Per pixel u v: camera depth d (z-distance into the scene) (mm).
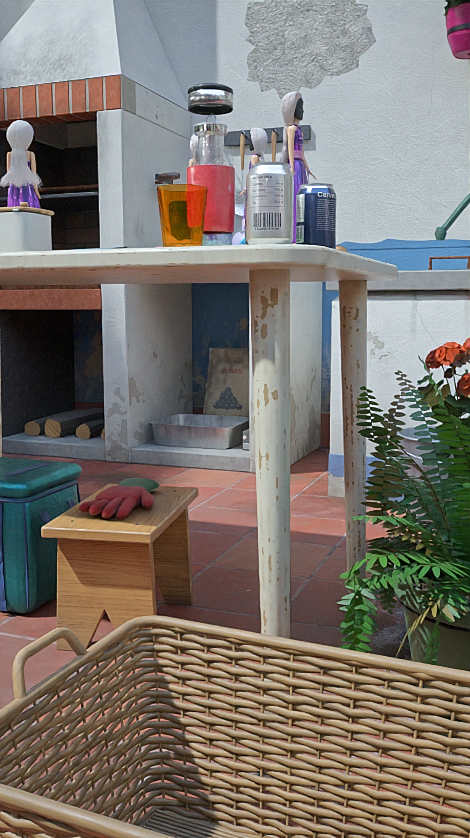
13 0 3689
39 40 3126
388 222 3200
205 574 1813
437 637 1030
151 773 954
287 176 1071
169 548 1619
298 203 1274
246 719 916
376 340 2429
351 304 1591
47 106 2997
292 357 2961
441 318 2351
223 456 2929
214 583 1755
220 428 3013
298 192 1275
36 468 1639
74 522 1381
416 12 3061
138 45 3163
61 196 3059
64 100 2969
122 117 2896
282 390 1108
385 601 1282
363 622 1060
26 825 622
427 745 832
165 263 1070
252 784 912
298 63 3248
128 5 3243
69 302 3071
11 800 616
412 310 2379
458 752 821
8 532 1538
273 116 3315
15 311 3362
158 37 3442
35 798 612
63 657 1389
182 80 3440
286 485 1129
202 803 937
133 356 3058
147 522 1380
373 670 857
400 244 3192
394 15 3092
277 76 3286
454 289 2316
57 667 1351
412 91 3103
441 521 1271
